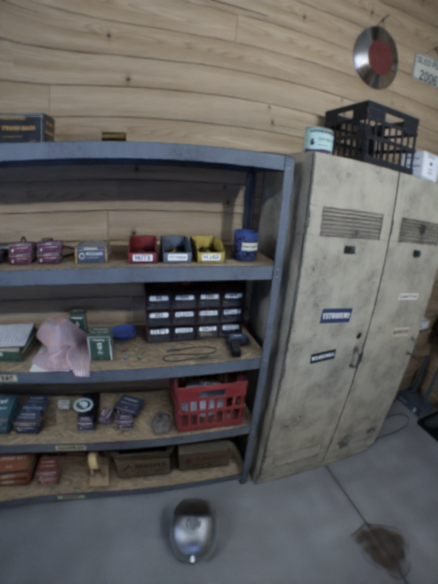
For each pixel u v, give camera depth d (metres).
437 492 1.512
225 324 1.498
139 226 1.344
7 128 0.829
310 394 1.411
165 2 1.015
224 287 1.405
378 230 1.196
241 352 1.345
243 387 1.375
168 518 1.361
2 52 0.923
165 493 1.519
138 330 1.458
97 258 1.029
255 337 1.599
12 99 0.983
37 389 1.458
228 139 1.318
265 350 1.296
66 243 1.267
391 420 2.190
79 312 1.290
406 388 2.510
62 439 1.200
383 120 1.084
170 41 1.080
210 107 1.241
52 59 0.976
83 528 1.230
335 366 1.393
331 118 1.289
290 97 1.319
